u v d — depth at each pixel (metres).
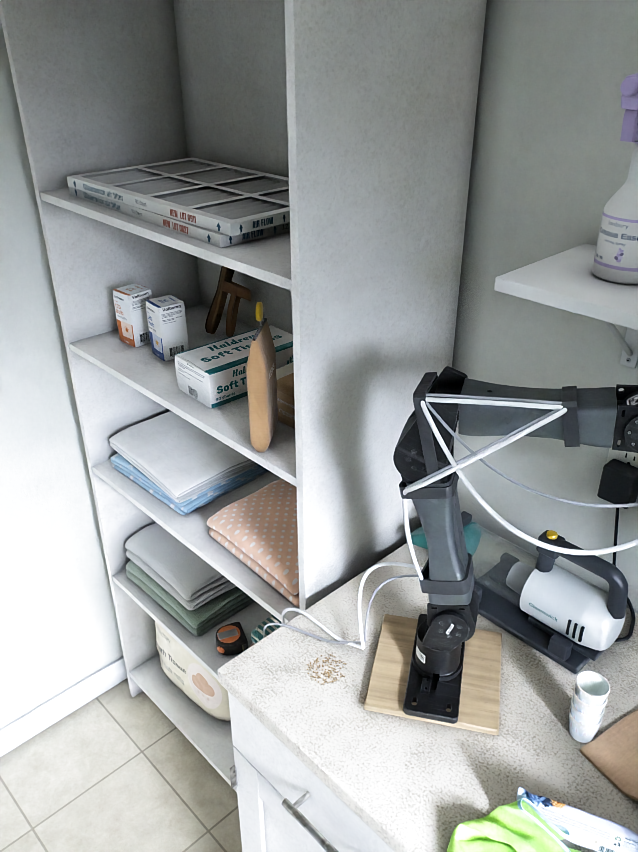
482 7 1.036
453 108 1.069
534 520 1.314
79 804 1.889
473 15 1.029
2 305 1.580
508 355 1.232
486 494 1.377
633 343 1.061
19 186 1.518
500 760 0.971
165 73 1.557
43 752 2.019
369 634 1.164
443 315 1.238
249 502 1.541
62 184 1.490
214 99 1.526
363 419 1.187
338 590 1.251
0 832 1.829
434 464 0.881
